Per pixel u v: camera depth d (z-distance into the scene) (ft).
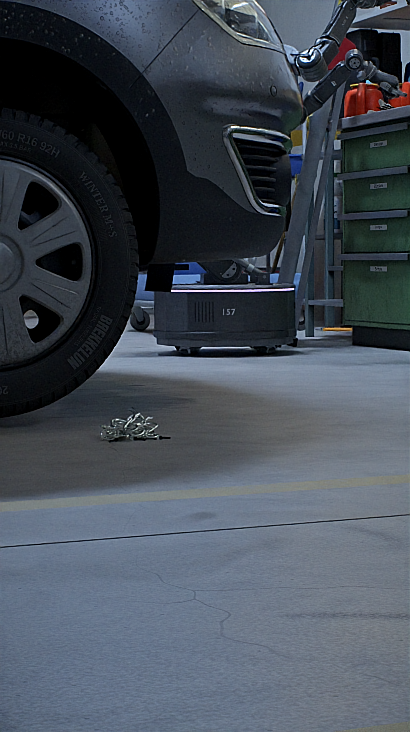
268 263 24.420
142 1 10.359
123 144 10.940
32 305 10.299
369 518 6.629
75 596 5.132
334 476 7.865
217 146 10.783
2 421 10.672
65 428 10.197
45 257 10.300
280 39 27.717
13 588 5.266
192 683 4.072
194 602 5.027
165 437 9.533
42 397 10.290
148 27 10.363
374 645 4.451
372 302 18.619
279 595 5.119
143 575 5.461
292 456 8.665
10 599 5.096
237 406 11.584
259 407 11.492
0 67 11.546
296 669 4.201
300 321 23.150
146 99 10.327
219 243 10.919
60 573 5.509
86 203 10.314
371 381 13.765
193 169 10.620
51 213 10.240
